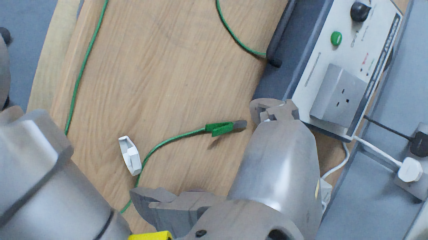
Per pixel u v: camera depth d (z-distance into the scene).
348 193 0.813
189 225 0.204
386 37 0.596
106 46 0.419
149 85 0.472
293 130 0.205
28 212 0.106
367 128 0.807
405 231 0.673
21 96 1.183
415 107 0.708
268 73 0.551
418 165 0.642
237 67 0.538
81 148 0.452
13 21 1.061
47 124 0.120
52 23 0.968
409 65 0.732
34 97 1.024
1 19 1.032
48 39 0.981
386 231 0.711
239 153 0.610
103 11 0.395
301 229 0.178
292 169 0.181
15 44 1.098
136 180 0.519
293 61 0.516
